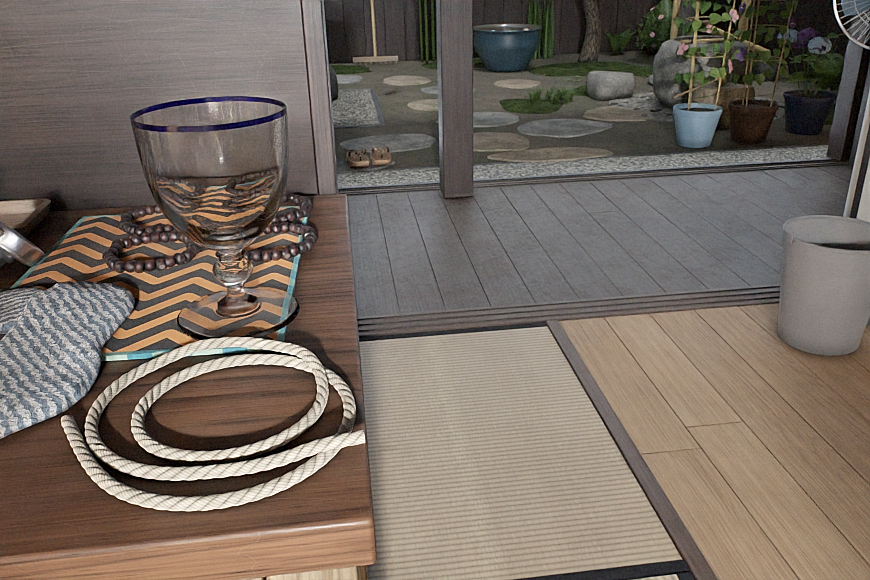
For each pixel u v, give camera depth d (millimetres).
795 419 1704
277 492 358
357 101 5223
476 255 2636
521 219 2964
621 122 4470
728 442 1632
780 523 1404
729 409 1746
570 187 3332
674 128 4300
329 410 424
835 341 1932
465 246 2716
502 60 6187
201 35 733
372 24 6698
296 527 340
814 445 1616
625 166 3607
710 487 1501
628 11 7091
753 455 1589
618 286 2375
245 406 429
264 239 661
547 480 1532
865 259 1816
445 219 2985
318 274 599
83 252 643
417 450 1632
